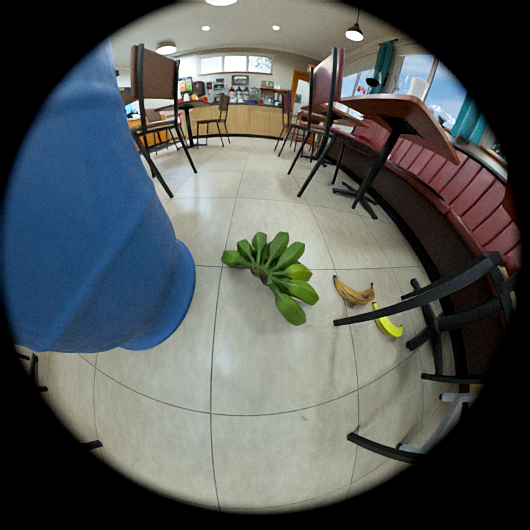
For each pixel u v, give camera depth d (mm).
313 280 419
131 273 130
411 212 602
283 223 577
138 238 141
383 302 375
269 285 259
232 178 832
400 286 424
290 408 186
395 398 141
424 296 122
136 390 147
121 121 67
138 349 208
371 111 398
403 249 603
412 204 583
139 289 147
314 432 133
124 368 172
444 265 348
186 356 246
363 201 824
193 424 133
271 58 1110
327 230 587
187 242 464
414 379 159
